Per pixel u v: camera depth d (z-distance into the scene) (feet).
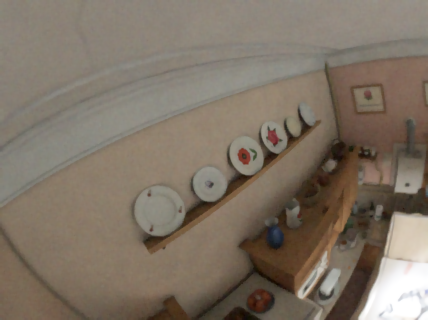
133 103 2.120
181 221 2.599
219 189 3.087
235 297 3.378
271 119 4.044
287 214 3.758
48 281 1.484
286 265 2.694
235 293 3.493
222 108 3.237
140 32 0.827
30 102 0.785
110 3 0.457
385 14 0.920
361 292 4.992
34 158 1.458
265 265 3.474
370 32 1.912
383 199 5.960
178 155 2.798
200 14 0.866
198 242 3.060
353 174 5.312
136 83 1.881
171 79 2.225
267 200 4.090
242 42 1.784
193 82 2.559
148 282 2.502
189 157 2.907
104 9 0.474
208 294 3.247
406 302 1.777
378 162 5.817
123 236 2.312
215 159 3.195
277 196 4.316
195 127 2.945
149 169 2.543
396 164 5.016
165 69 1.903
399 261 3.529
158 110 2.464
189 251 2.958
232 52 2.163
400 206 5.155
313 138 5.382
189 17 0.864
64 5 0.313
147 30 0.839
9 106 0.597
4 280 0.619
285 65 4.015
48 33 0.388
